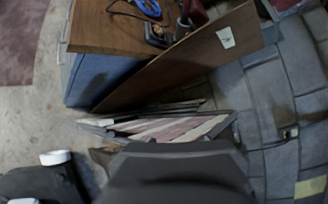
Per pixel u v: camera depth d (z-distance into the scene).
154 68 0.437
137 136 0.458
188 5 0.284
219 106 0.721
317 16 0.336
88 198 0.594
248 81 0.619
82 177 0.634
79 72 0.346
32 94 0.525
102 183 0.720
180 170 0.074
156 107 0.985
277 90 0.527
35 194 0.267
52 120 0.607
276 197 0.490
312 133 0.410
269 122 0.556
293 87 0.475
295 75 0.465
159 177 0.067
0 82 0.318
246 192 0.053
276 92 0.531
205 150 0.095
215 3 0.674
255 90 0.596
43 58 0.617
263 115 0.575
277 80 0.524
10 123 0.353
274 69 0.529
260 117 0.585
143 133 0.496
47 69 0.637
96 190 0.664
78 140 0.710
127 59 0.379
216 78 0.721
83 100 0.686
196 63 0.513
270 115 0.553
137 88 0.613
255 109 0.604
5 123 0.319
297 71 0.457
